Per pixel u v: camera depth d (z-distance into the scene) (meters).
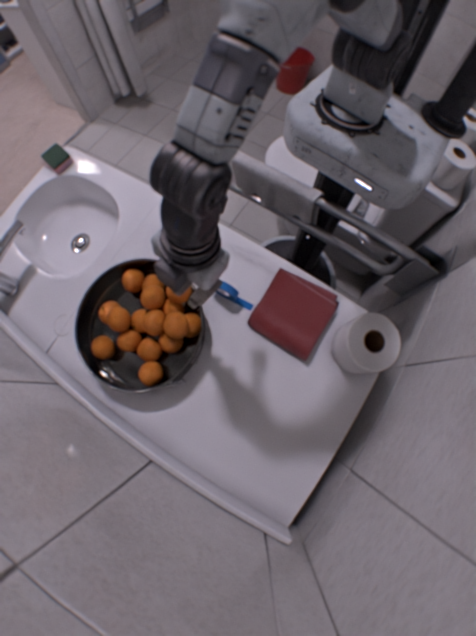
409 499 0.327
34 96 1.913
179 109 1.792
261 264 0.645
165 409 0.571
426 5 0.267
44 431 0.346
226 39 0.143
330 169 0.425
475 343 0.385
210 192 0.208
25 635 0.106
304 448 0.552
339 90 0.371
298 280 0.611
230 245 0.657
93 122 1.784
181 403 0.574
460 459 0.288
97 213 0.812
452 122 0.374
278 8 0.123
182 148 0.203
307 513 0.571
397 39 0.250
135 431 0.540
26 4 0.929
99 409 0.522
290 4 0.124
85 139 1.742
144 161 1.676
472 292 0.463
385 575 0.269
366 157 0.374
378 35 0.221
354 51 0.280
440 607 0.180
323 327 0.588
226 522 0.428
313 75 1.842
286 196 0.760
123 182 0.704
